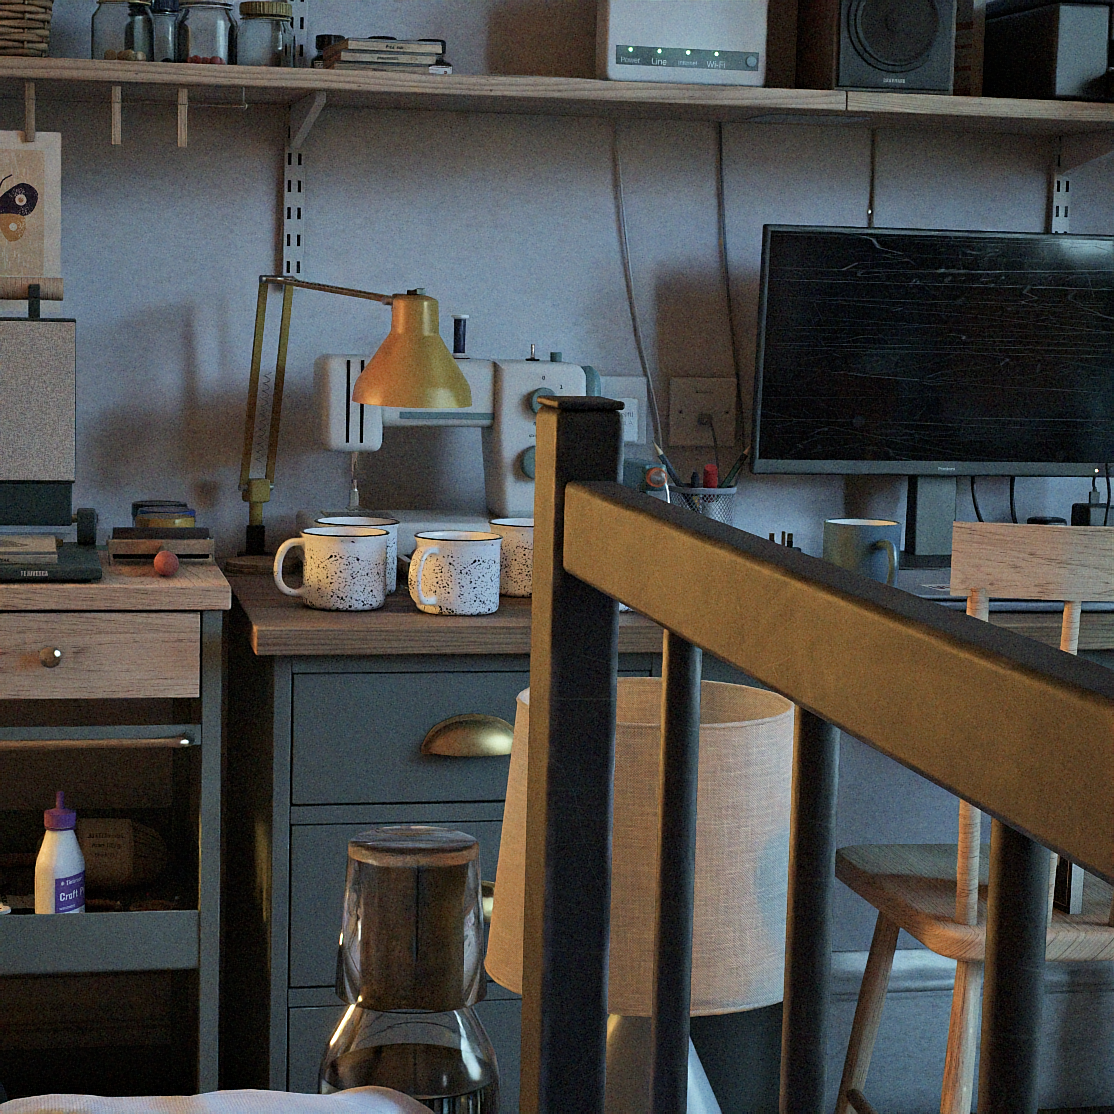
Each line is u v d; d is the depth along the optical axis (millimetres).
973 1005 2476
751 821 1154
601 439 849
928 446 3015
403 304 2617
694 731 729
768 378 2957
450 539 2486
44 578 2402
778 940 1168
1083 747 430
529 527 2638
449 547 2489
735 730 1148
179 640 2424
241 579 2751
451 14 2974
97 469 2952
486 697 2470
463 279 3015
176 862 2902
